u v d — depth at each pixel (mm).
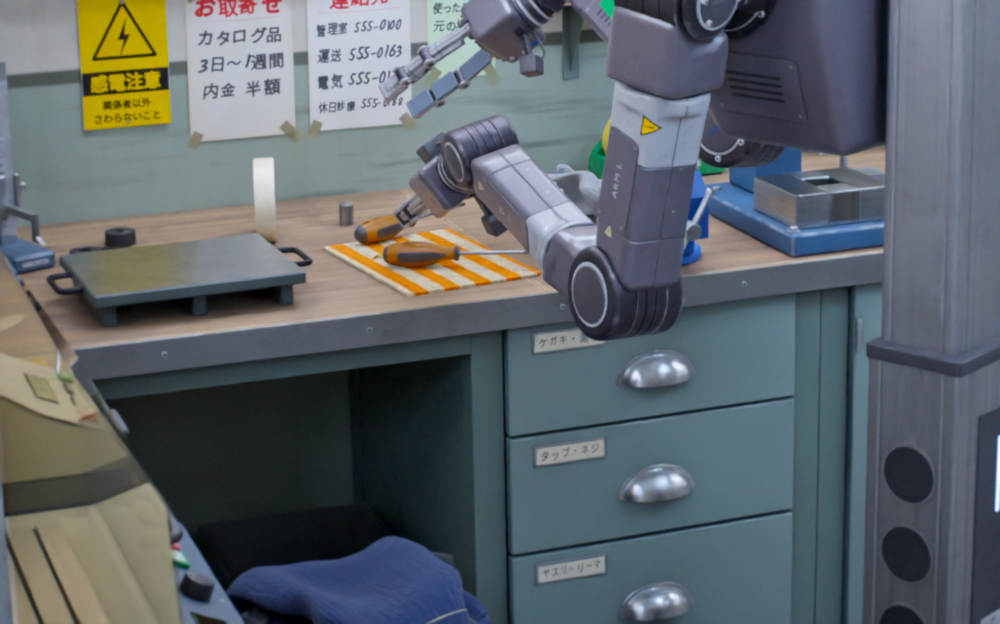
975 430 2250
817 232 2829
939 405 2232
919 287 2241
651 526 2823
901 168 2231
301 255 2724
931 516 2261
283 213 3076
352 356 2643
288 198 3155
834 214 2854
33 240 2780
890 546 2301
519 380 2714
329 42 3130
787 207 2852
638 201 2207
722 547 2869
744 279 2780
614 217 2235
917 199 2225
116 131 3044
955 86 2173
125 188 3065
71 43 2998
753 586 2898
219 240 2768
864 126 2239
